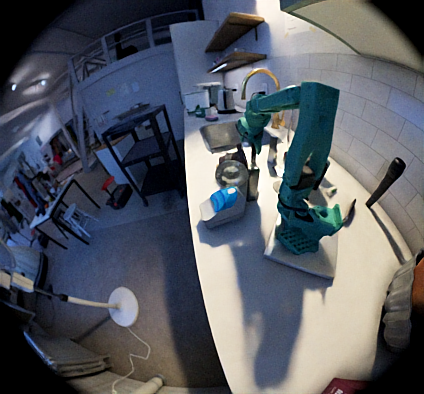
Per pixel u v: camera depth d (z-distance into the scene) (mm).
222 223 283
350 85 211
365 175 289
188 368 402
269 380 61
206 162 464
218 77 1318
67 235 1257
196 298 834
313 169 166
